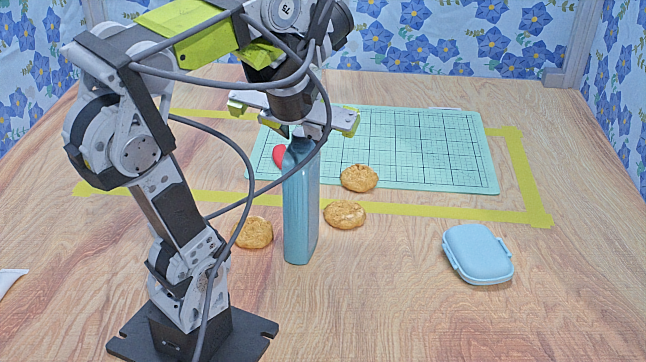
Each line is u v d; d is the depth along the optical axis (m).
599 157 1.142
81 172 0.536
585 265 0.894
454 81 1.404
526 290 0.849
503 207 1.007
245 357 0.733
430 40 1.384
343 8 0.669
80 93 0.547
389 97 1.330
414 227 0.959
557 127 1.234
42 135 1.169
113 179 0.533
